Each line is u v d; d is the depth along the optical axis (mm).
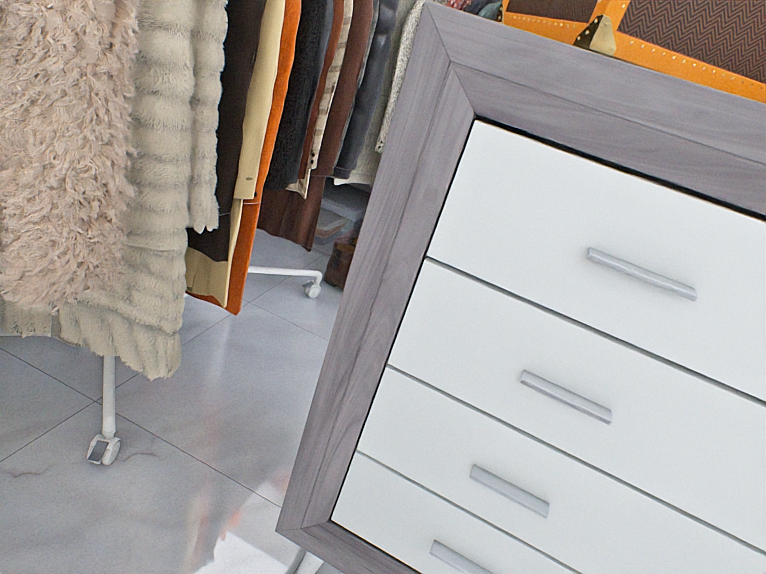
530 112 470
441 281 573
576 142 467
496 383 594
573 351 545
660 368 517
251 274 1862
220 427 1209
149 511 986
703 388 508
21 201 686
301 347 1567
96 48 626
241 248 1270
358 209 2093
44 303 750
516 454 620
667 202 461
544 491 624
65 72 634
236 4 893
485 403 610
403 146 522
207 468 1103
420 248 564
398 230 559
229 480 1092
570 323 535
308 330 1657
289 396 1365
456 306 577
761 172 420
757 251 449
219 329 1530
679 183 450
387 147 528
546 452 603
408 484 704
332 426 704
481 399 610
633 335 515
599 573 637
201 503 1029
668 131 432
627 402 543
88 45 644
